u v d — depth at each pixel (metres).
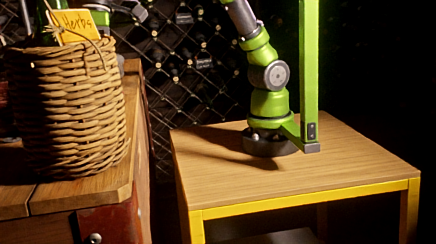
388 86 2.497
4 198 0.616
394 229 1.987
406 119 2.039
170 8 2.187
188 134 1.413
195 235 0.983
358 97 2.488
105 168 0.665
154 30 1.911
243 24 1.091
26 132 0.638
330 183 1.010
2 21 1.889
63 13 0.621
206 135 1.391
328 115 1.493
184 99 2.335
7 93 0.876
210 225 2.122
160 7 2.178
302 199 1.008
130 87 1.243
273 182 1.035
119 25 2.173
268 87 1.152
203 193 1.007
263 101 1.174
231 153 1.228
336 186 1.012
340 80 2.441
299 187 1.002
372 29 2.276
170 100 2.324
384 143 1.939
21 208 0.599
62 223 0.618
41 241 0.621
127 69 1.525
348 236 1.957
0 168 0.724
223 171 1.115
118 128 0.674
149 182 1.254
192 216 0.968
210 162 1.178
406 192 1.058
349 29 2.077
